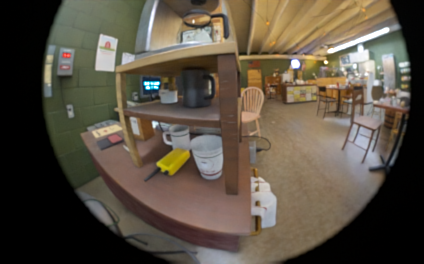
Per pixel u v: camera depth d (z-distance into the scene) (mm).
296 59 7696
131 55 1211
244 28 4359
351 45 3507
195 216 110
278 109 3631
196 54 175
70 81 311
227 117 172
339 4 1366
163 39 323
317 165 777
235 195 175
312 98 4024
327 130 1465
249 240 197
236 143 171
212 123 176
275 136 1762
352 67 3894
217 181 227
